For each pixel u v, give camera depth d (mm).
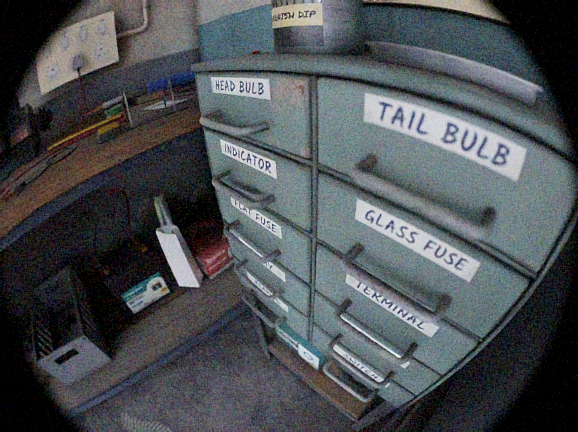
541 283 206
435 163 157
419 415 340
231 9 640
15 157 391
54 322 692
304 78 207
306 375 689
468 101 117
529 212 112
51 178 291
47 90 499
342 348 384
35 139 427
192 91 648
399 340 268
